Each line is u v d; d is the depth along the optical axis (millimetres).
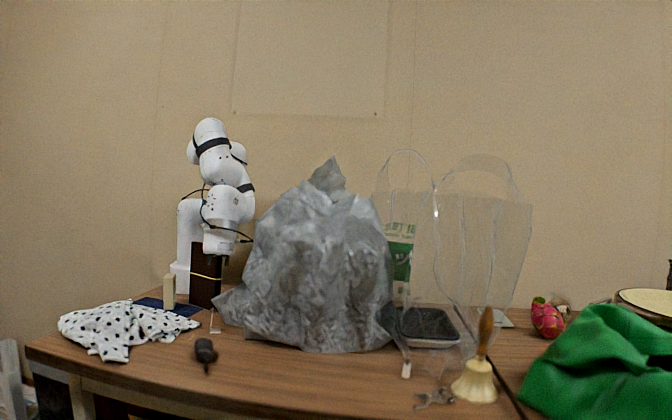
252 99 1185
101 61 1246
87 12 1242
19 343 1404
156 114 1231
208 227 777
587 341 481
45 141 1303
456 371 653
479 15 1075
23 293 1375
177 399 537
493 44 1077
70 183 1299
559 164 1079
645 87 1019
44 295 1358
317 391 567
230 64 1185
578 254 1091
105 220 1287
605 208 1069
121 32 1228
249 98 1186
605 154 1056
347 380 609
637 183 1047
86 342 596
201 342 643
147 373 562
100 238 1296
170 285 868
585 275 1092
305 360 676
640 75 1018
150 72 1223
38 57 1285
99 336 599
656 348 505
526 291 1121
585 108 1054
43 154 1309
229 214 788
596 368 459
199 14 1186
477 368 558
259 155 1195
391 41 1116
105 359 563
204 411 569
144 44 1219
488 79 1088
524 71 1071
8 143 1333
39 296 1362
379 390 580
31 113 1306
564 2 1033
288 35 1155
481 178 1114
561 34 1045
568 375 486
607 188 1063
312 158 1175
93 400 634
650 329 519
